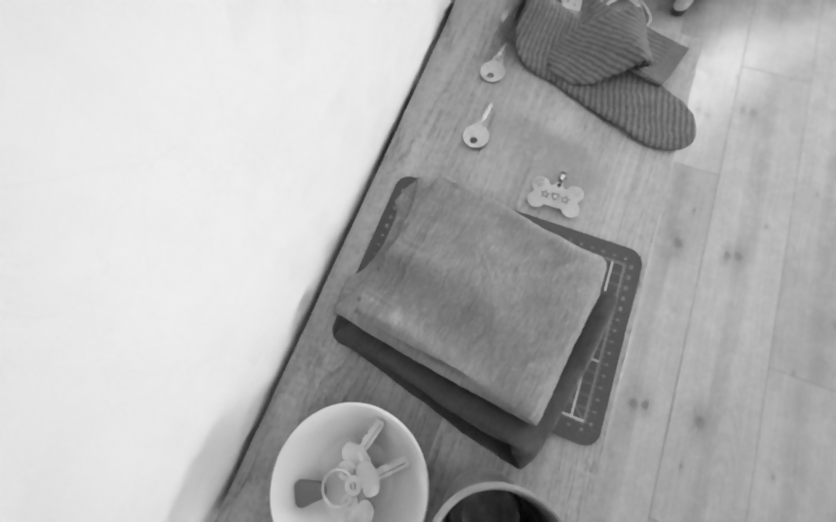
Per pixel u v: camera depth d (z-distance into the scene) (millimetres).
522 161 352
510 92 375
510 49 390
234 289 215
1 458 123
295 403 305
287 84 196
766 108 1022
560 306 283
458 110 373
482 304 284
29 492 137
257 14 160
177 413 205
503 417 275
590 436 282
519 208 339
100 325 140
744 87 1045
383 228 340
